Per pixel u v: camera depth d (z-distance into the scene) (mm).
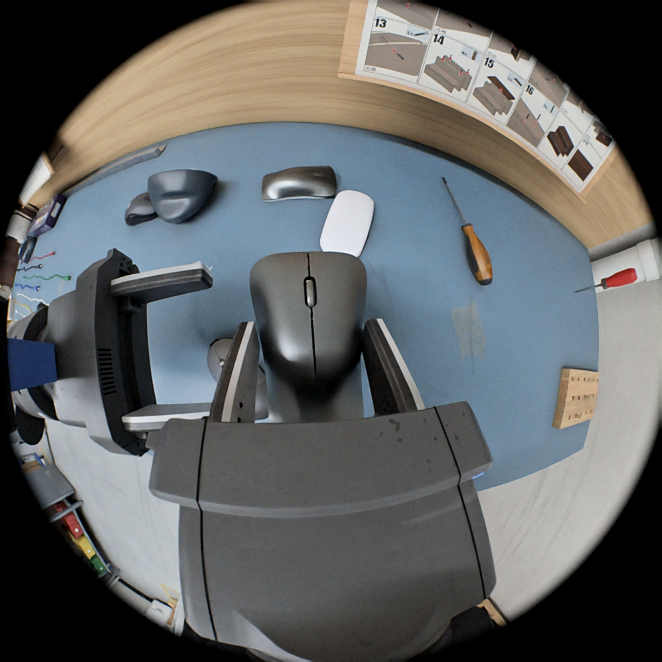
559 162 131
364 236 250
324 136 283
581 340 290
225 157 269
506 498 601
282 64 150
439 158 295
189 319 245
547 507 361
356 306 112
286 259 109
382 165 282
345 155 280
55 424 798
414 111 224
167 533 849
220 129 276
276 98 224
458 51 63
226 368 78
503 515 561
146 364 111
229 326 248
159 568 751
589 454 290
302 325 100
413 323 262
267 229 261
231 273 253
